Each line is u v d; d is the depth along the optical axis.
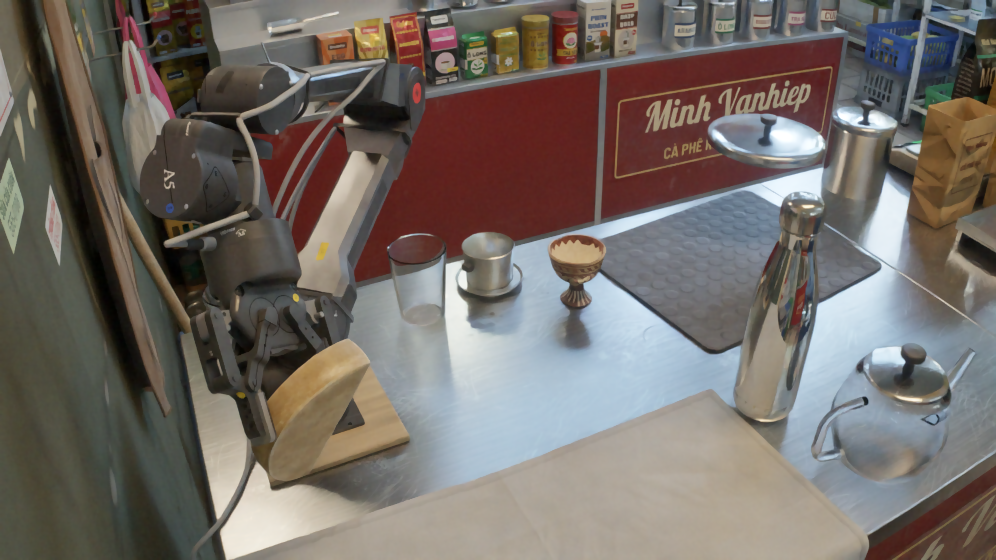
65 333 0.709
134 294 1.077
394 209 2.240
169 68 3.358
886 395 0.676
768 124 1.057
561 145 2.389
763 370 0.761
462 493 0.731
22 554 0.405
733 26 2.475
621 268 1.060
